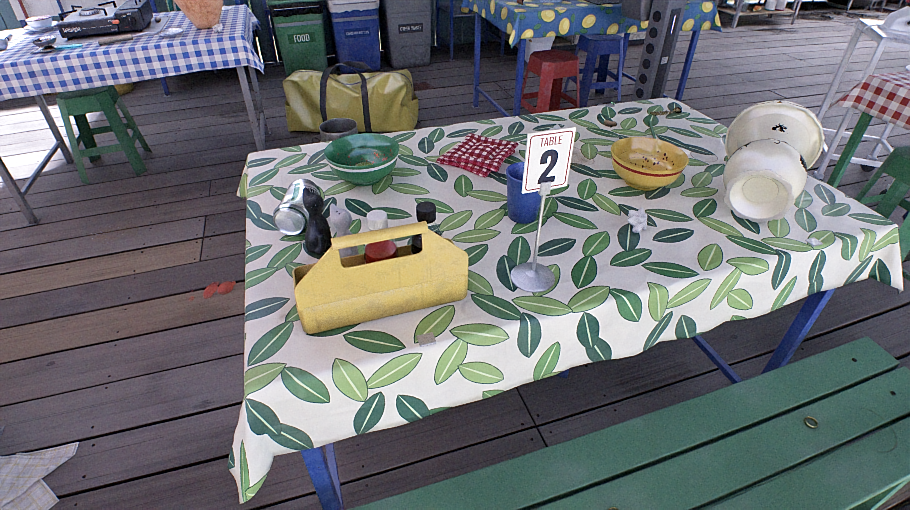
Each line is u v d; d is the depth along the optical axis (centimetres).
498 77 380.3
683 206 95.7
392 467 130.1
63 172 263.1
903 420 90.0
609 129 124.6
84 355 159.8
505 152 109.0
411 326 70.5
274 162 110.7
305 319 66.8
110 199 239.0
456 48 445.8
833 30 529.1
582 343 78.0
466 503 79.4
